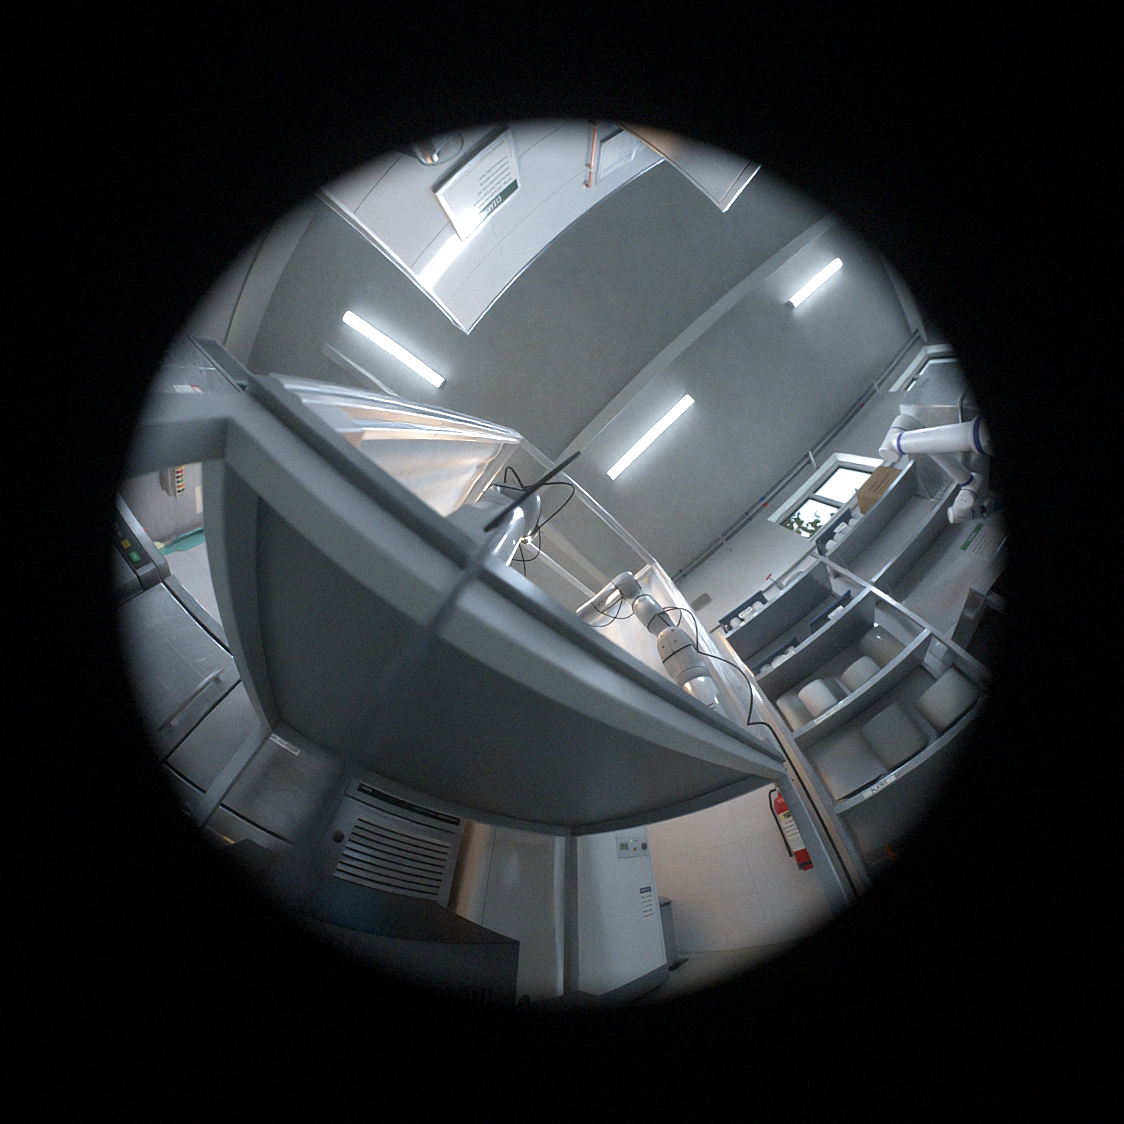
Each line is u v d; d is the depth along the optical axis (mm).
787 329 1616
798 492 2072
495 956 113
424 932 117
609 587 1001
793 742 798
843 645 1045
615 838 821
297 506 98
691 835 1048
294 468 93
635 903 587
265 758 356
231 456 81
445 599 67
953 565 631
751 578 2021
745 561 2190
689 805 461
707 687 451
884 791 487
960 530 625
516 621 151
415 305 1485
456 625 132
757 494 2322
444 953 97
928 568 773
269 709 290
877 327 1221
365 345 1582
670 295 1660
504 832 613
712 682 465
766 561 1979
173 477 484
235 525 113
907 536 958
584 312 1743
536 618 169
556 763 301
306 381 134
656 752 286
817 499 1921
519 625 150
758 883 610
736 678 608
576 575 3026
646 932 483
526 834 647
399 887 349
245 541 130
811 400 1830
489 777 350
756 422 2073
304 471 98
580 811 484
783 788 337
